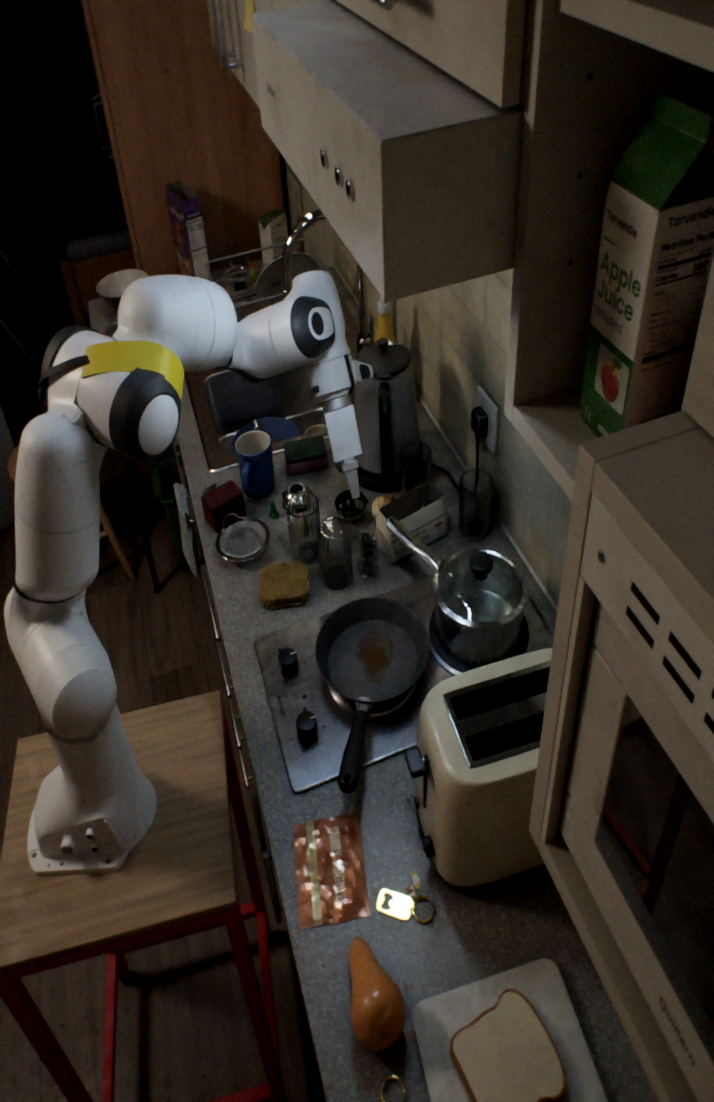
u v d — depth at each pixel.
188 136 2.646
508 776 0.930
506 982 0.950
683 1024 0.511
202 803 1.322
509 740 1.000
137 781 1.269
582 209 0.672
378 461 1.601
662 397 0.665
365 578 1.458
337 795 1.154
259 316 1.301
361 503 1.592
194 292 1.043
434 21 0.709
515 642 1.282
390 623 1.350
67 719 1.014
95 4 2.370
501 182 0.655
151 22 2.443
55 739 1.122
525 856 1.018
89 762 1.162
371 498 1.617
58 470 0.945
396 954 0.993
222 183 2.761
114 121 2.548
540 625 1.341
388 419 1.481
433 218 0.651
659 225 0.575
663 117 0.588
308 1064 1.769
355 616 1.354
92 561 1.031
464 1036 0.901
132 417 0.941
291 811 1.141
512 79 0.614
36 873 1.253
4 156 6.350
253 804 1.259
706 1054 0.491
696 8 0.471
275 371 1.323
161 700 2.508
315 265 2.081
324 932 1.019
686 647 0.407
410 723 1.223
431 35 0.721
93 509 1.001
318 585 1.455
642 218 0.587
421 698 1.254
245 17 1.486
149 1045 1.821
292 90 0.840
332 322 1.314
